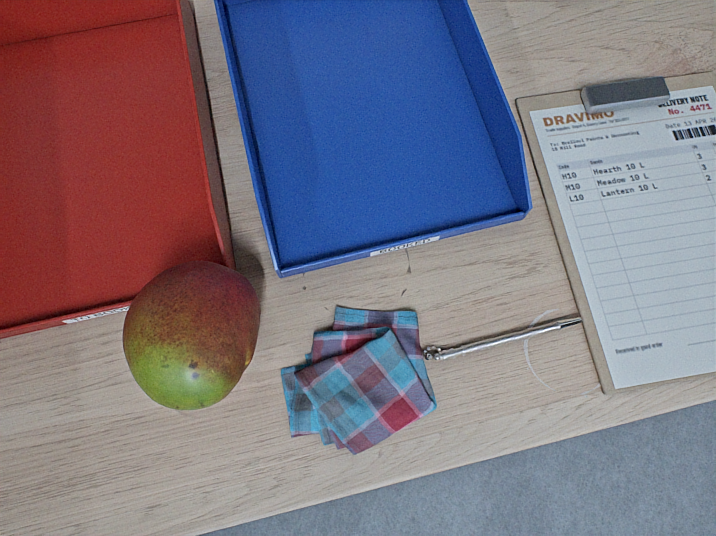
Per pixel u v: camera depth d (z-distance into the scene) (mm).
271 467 431
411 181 510
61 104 535
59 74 547
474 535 1223
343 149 521
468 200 504
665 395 452
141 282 476
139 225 494
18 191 504
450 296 478
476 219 498
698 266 482
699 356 456
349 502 1244
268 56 556
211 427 441
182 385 344
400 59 556
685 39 572
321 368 436
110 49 557
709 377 457
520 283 483
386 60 555
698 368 453
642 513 1241
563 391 452
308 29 568
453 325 470
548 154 518
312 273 484
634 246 488
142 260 483
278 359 459
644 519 1237
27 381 452
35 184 507
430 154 520
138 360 352
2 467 430
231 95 545
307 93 542
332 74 549
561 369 458
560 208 500
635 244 489
